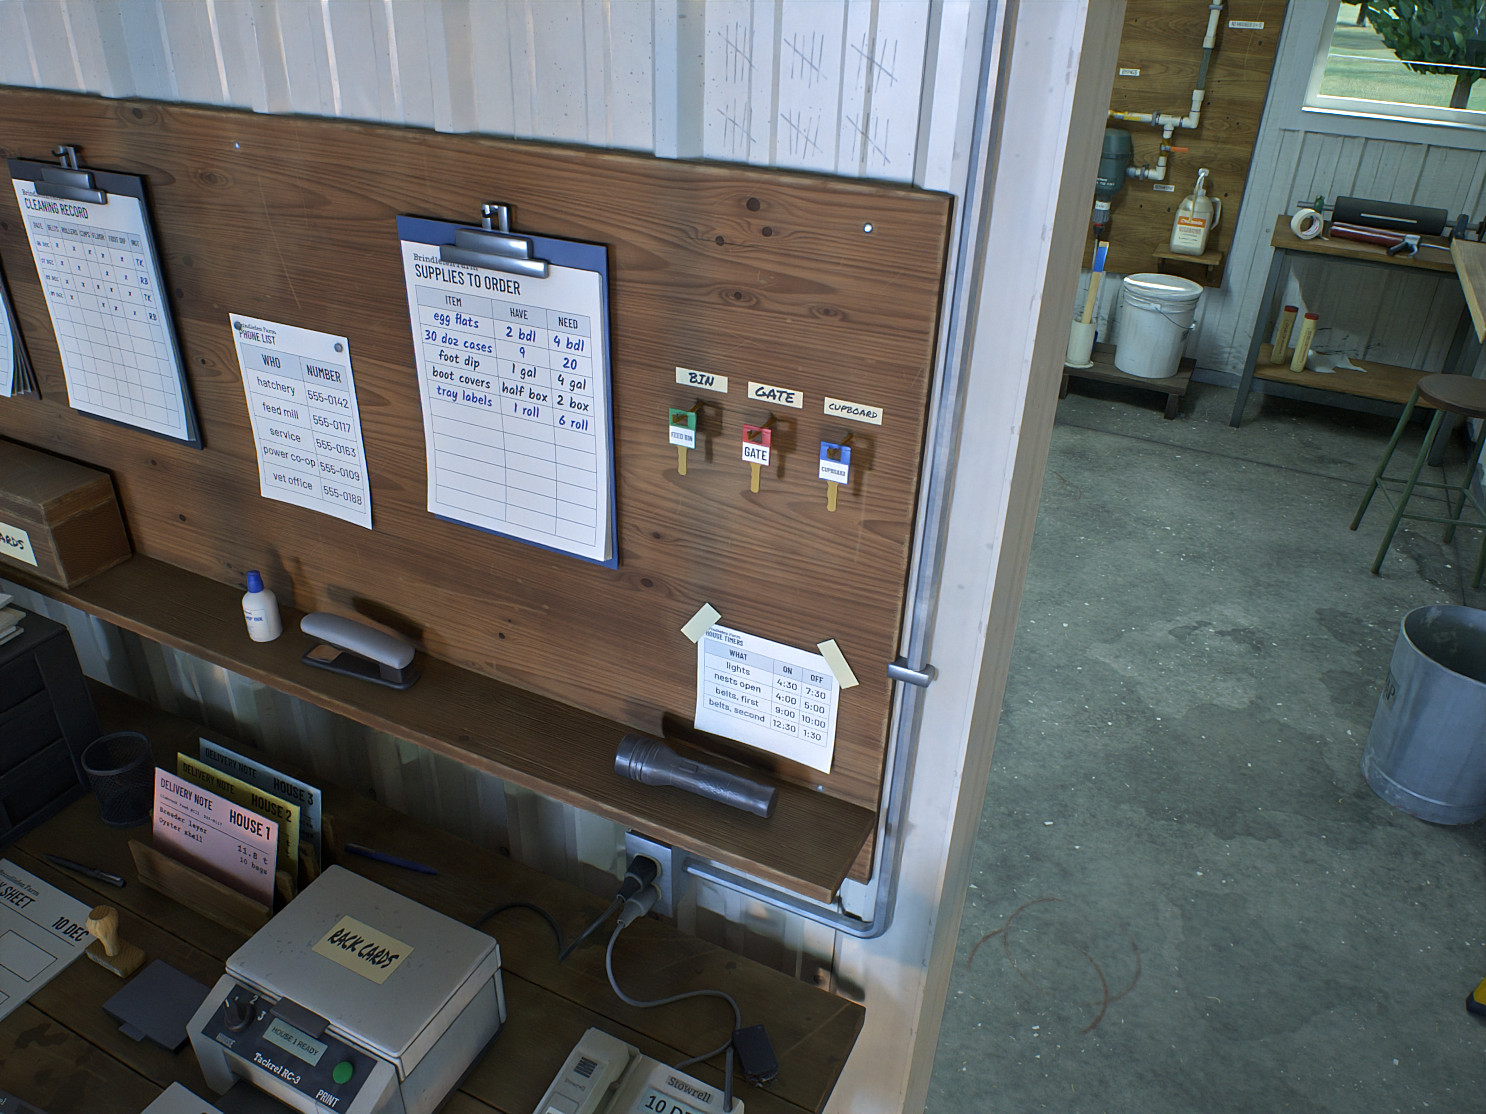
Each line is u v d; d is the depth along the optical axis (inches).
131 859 53.87
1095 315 202.45
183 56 43.63
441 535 47.16
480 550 46.47
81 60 46.33
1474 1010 82.34
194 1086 43.46
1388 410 186.91
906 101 31.96
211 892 49.67
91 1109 42.40
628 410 39.70
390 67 39.27
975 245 31.45
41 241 49.76
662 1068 42.80
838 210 32.86
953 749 40.57
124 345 50.37
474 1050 43.94
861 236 32.90
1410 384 173.74
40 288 52.35
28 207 49.09
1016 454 34.36
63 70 47.09
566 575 44.83
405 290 41.30
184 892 51.04
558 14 35.61
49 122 46.83
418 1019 40.13
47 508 53.15
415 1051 39.89
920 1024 48.96
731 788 42.35
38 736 54.53
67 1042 44.92
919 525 37.02
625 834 48.57
